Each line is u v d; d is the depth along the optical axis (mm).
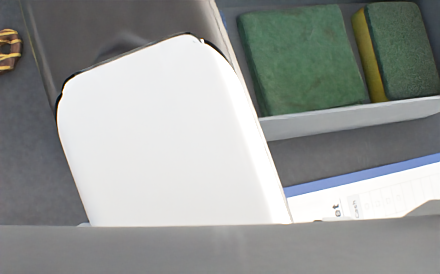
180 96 94
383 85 499
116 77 95
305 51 500
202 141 94
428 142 538
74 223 424
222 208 94
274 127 416
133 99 95
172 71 94
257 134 96
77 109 95
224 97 94
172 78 94
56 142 433
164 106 94
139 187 94
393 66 500
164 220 94
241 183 93
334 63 506
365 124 495
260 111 484
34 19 97
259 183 94
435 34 522
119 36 95
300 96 488
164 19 95
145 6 95
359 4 544
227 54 97
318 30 509
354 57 513
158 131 94
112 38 95
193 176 94
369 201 499
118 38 95
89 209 96
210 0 138
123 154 95
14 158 421
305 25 505
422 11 535
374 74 510
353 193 496
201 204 94
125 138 95
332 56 507
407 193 514
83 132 95
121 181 95
